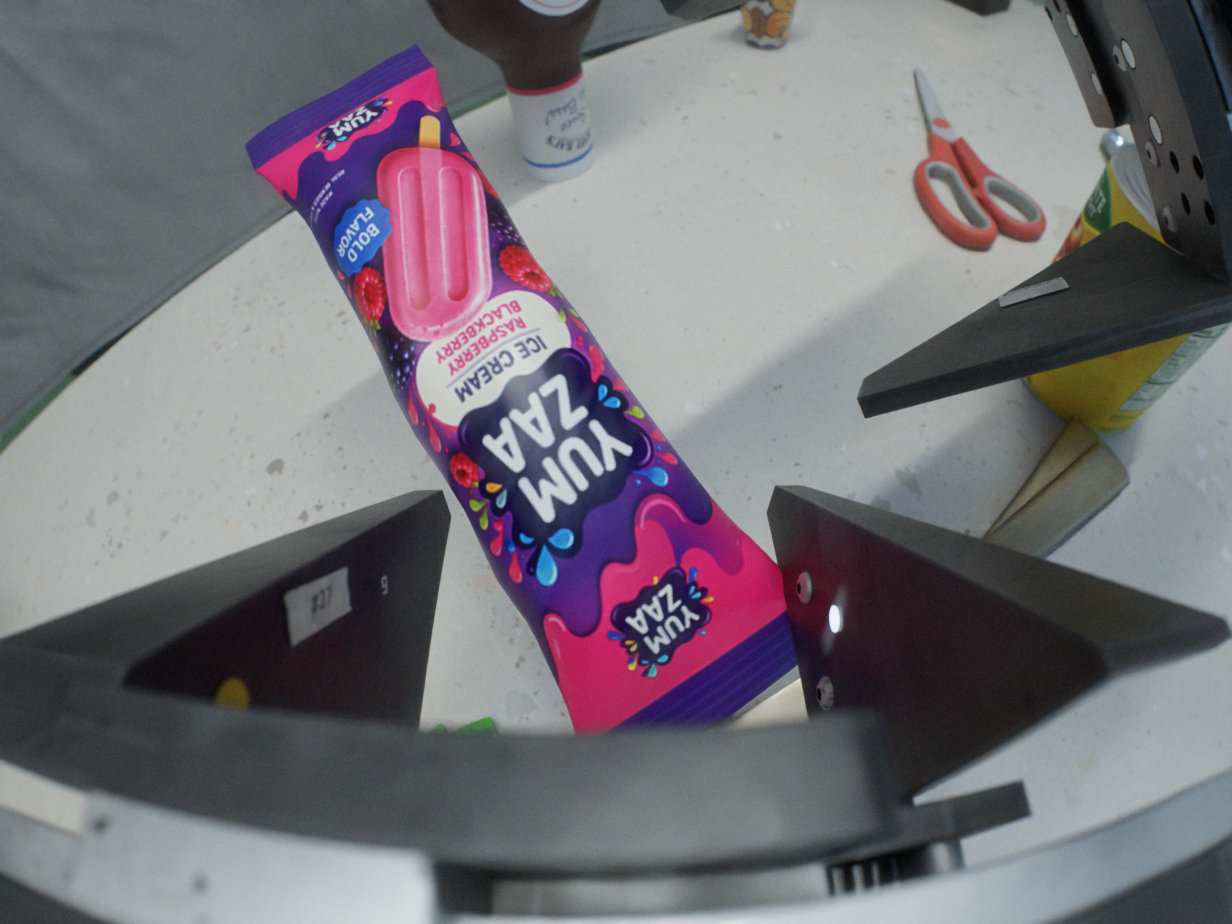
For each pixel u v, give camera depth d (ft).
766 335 0.812
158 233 0.884
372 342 0.409
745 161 1.008
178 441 0.809
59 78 0.560
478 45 0.712
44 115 0.578
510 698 0.612
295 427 0.799
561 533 0.364
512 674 0.624
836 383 0.769
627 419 0.388
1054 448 0.659
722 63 1.209
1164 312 0.234
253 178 0.957
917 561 0.220
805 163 0.999
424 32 0.989
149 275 0.924
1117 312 0.263
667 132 1.067
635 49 1.269
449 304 0.384
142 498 0.765
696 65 1.208
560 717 0.600
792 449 0.728
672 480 0.389
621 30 1.272
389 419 0.791
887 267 0.864
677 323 0.831
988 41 1.309
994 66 1.224
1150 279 0.272
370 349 0.855
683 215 0.941
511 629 0.648
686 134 1.060
